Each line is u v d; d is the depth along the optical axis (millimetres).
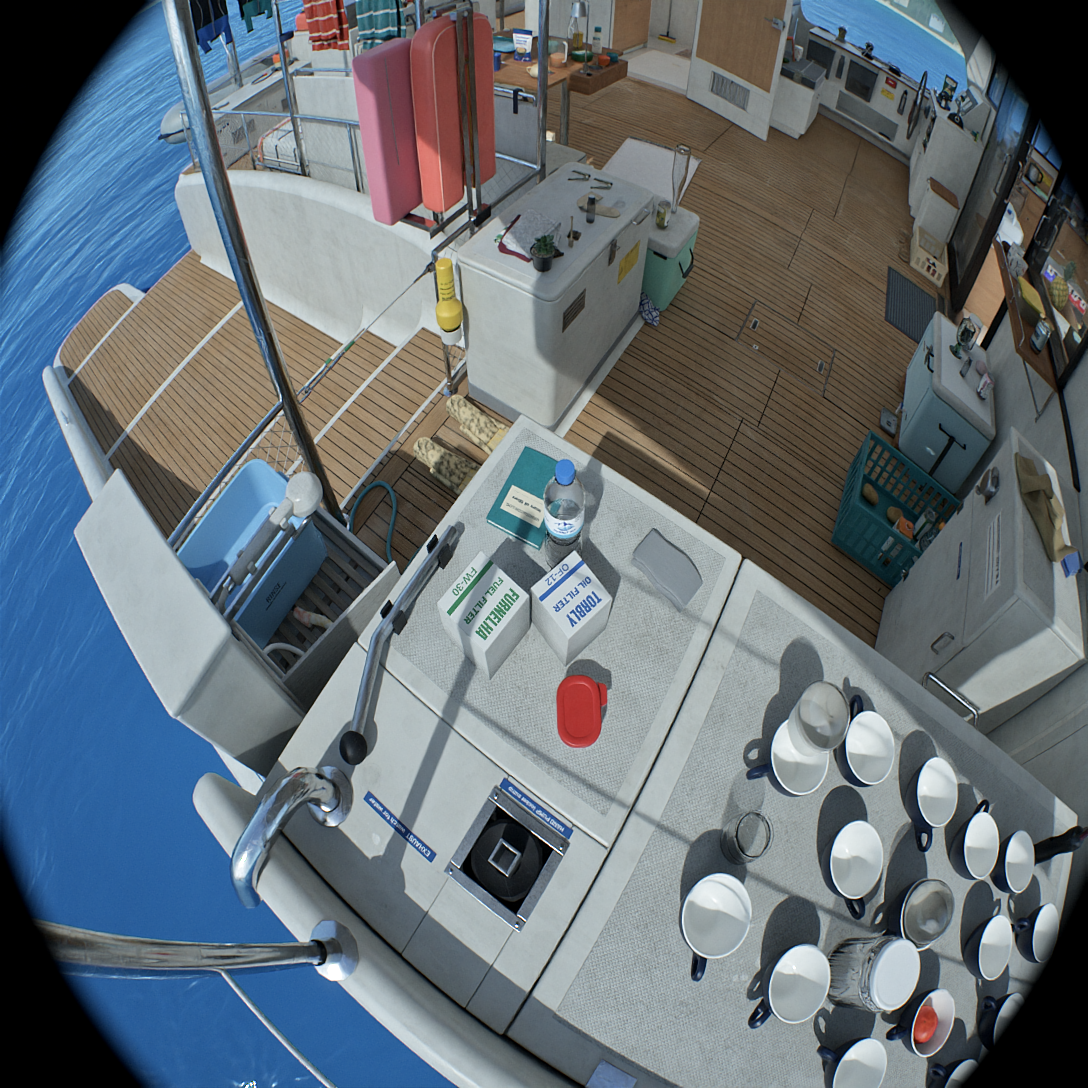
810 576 2003
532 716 792
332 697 791
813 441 2316
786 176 3611
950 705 1307
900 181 4048
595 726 741
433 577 887
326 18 2002
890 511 2100
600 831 720
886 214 3575
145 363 3610
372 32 1995
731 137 3876
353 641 971
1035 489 1029
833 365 2568
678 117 3986
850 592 1975
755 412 2372
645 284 2569
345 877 672
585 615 765
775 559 2033
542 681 816
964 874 605
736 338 2599
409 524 2058
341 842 694
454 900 670
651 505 962
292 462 2810
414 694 805
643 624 861
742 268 2898
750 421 2345
